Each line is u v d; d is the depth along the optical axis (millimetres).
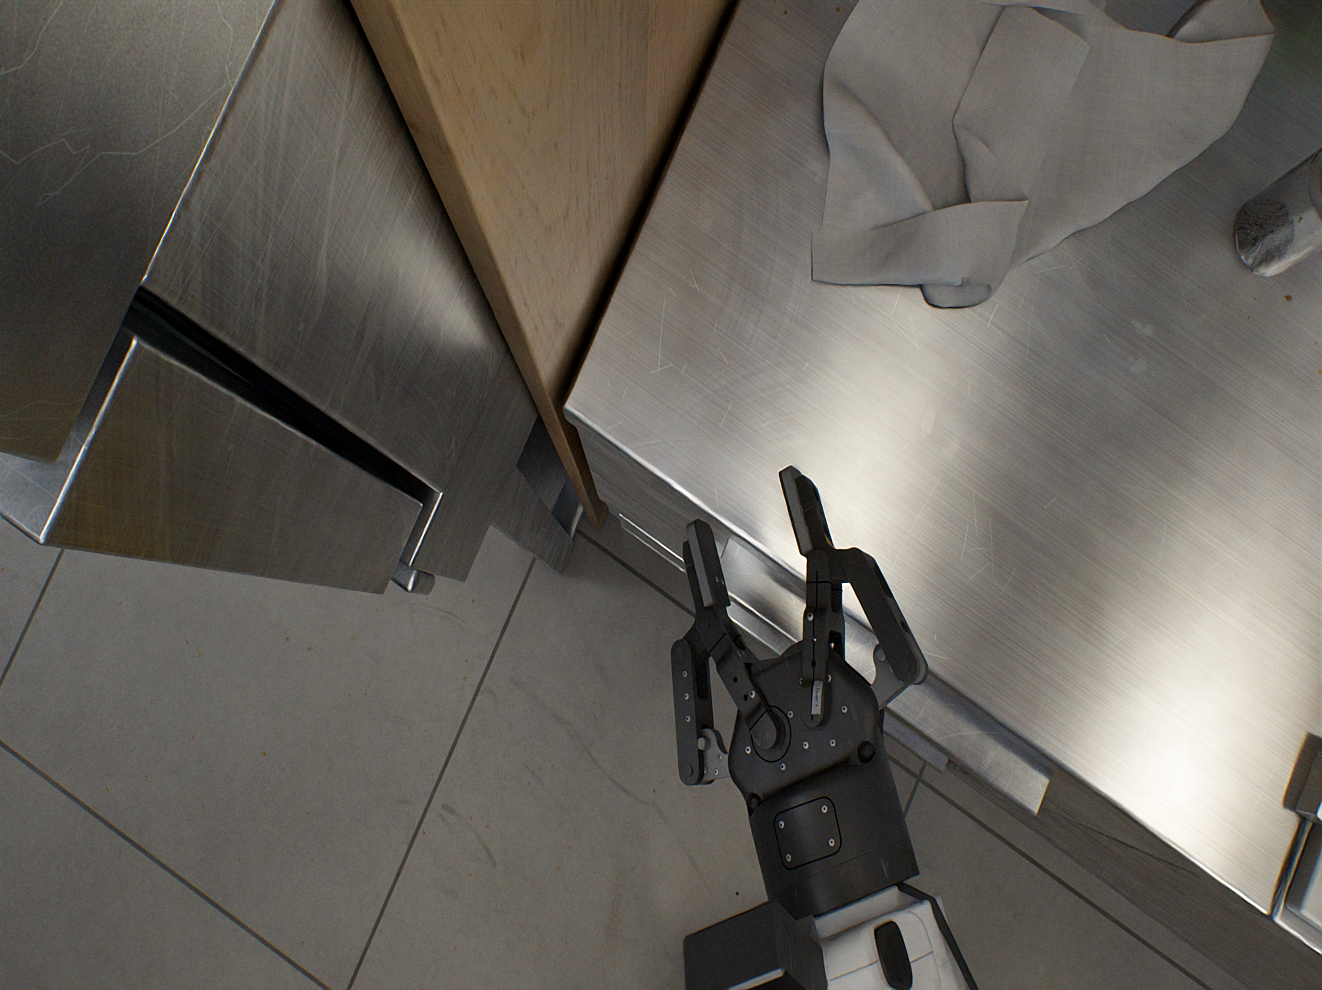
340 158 318
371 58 311
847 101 709
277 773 1575
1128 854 936
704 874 1571
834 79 719
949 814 1581
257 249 292
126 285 240
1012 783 738
